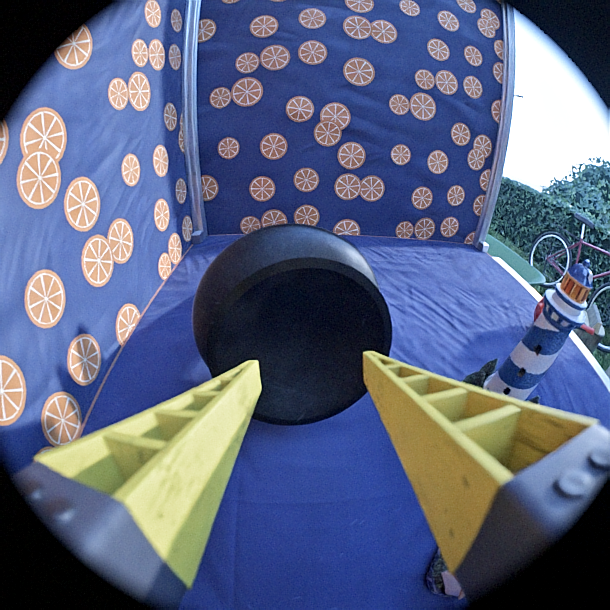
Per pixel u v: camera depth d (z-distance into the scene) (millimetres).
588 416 141
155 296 299
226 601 65
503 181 3200
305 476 143
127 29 119
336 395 153
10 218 80
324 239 153
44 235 116
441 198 435
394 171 407
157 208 295
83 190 152
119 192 207
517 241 3095
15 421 74
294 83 315
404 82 310
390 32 254
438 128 356
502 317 285
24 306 99
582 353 216
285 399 149
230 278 143
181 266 363
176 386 195
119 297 224
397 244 454
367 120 355
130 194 228
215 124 346
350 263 159
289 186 420
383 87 319
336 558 95
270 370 146
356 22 247
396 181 418
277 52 280
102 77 125
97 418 152
